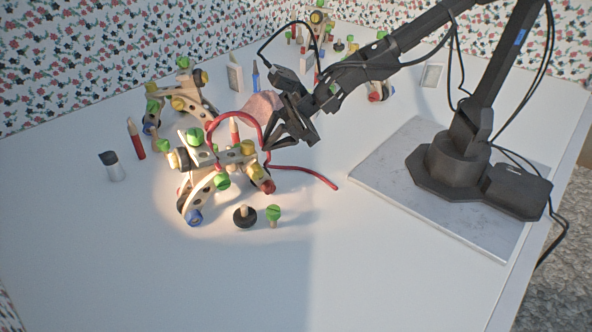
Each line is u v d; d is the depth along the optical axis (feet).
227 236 2.208
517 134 3.080
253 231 2.239
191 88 2.850
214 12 4.078
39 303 1.863
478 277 1.984
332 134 3.078
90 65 3.301
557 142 2.988
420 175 2.554
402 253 2.110
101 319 1.796
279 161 2.787
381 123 3.216
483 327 1.765
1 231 2.239
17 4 2.699
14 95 2.949
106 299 1.880
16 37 2.785
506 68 1.994
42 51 2.960
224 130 3.126
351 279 1.973
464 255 2.099
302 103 2.018
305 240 2.184
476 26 4.229
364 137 3.043
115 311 1.829
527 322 4.157
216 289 1.925
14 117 3.021
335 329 1.756
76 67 3.216
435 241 2.179
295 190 2.531
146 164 2.757
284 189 2.539
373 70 1.960
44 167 2.728
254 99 3.389
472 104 2.237
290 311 1.828
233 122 2.585
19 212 2.365
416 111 3.379
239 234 2.220
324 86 1.981
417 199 2.405
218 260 2.070
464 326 1.769
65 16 2.973
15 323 1.682
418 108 3.423
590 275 4.646
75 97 3.328
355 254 2.104
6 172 2.682
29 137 3.039
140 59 3.649
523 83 3.834
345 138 3.032
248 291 1.916
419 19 1.862
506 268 2.030
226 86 3.777
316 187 2.555
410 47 1.864
